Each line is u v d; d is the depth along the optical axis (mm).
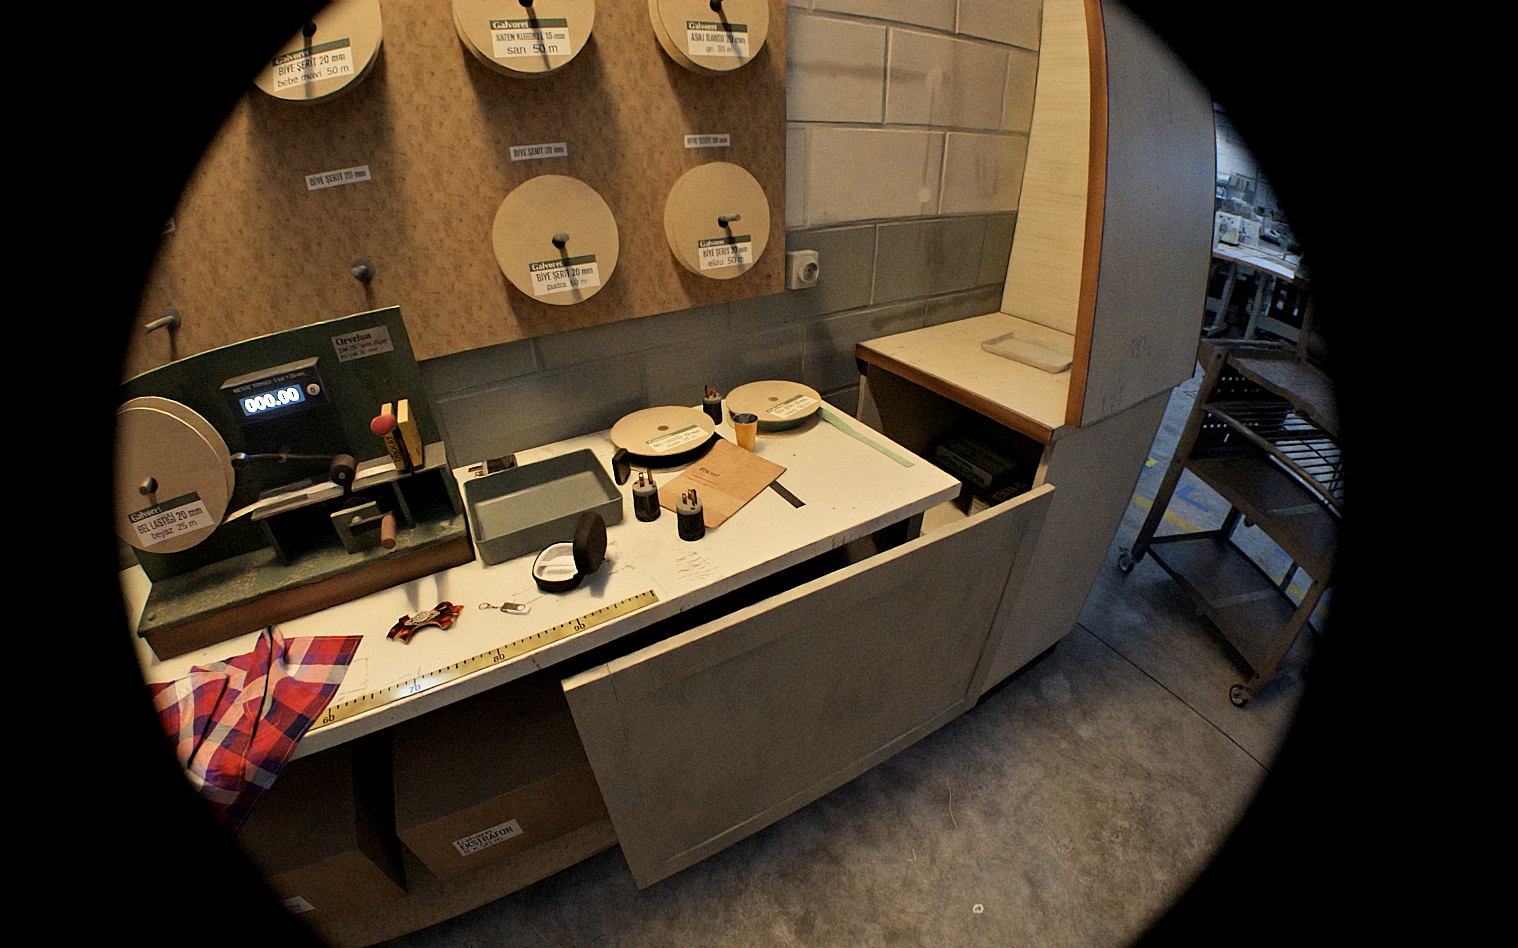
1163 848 1078
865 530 831
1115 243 802
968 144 1221
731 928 1046
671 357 1116
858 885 1107
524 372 984
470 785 907
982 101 1181
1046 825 1178
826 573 1739
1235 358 1425
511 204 787
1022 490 1357
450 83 703
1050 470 994
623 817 850
